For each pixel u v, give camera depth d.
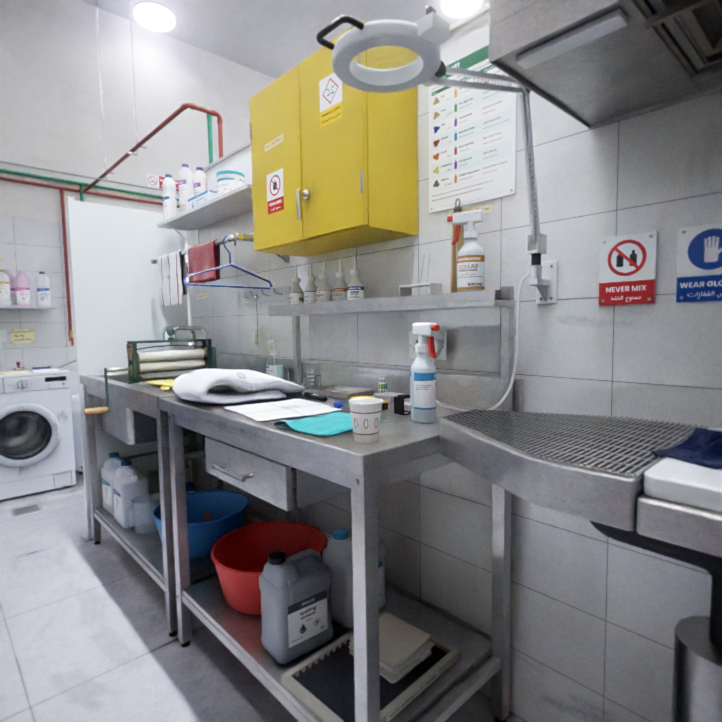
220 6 3.941
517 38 0.792
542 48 0.793
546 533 1.279
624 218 1.090
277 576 1.289
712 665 0.725
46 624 1.841
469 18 1.341
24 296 3.531
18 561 2.345
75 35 3.834
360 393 1.566
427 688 1.203
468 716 1.381
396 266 1.615
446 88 1.418
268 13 4.038
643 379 1.083
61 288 3.851
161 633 1.777
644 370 1.080
